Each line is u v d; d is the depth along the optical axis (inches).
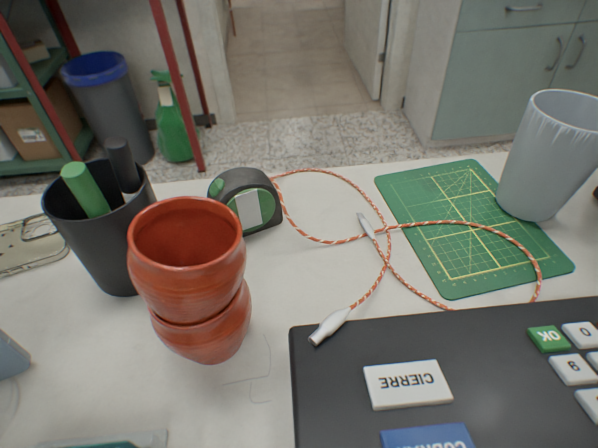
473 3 58.83
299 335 11.62
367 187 17.77
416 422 9.12
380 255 14.62
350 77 103.97
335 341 11.34
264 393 11.49
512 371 10.10
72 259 15.58
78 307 13.95
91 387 11.88
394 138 82.92
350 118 89.45
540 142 13.33
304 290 13.98
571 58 66.38
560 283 13.65
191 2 72.33
